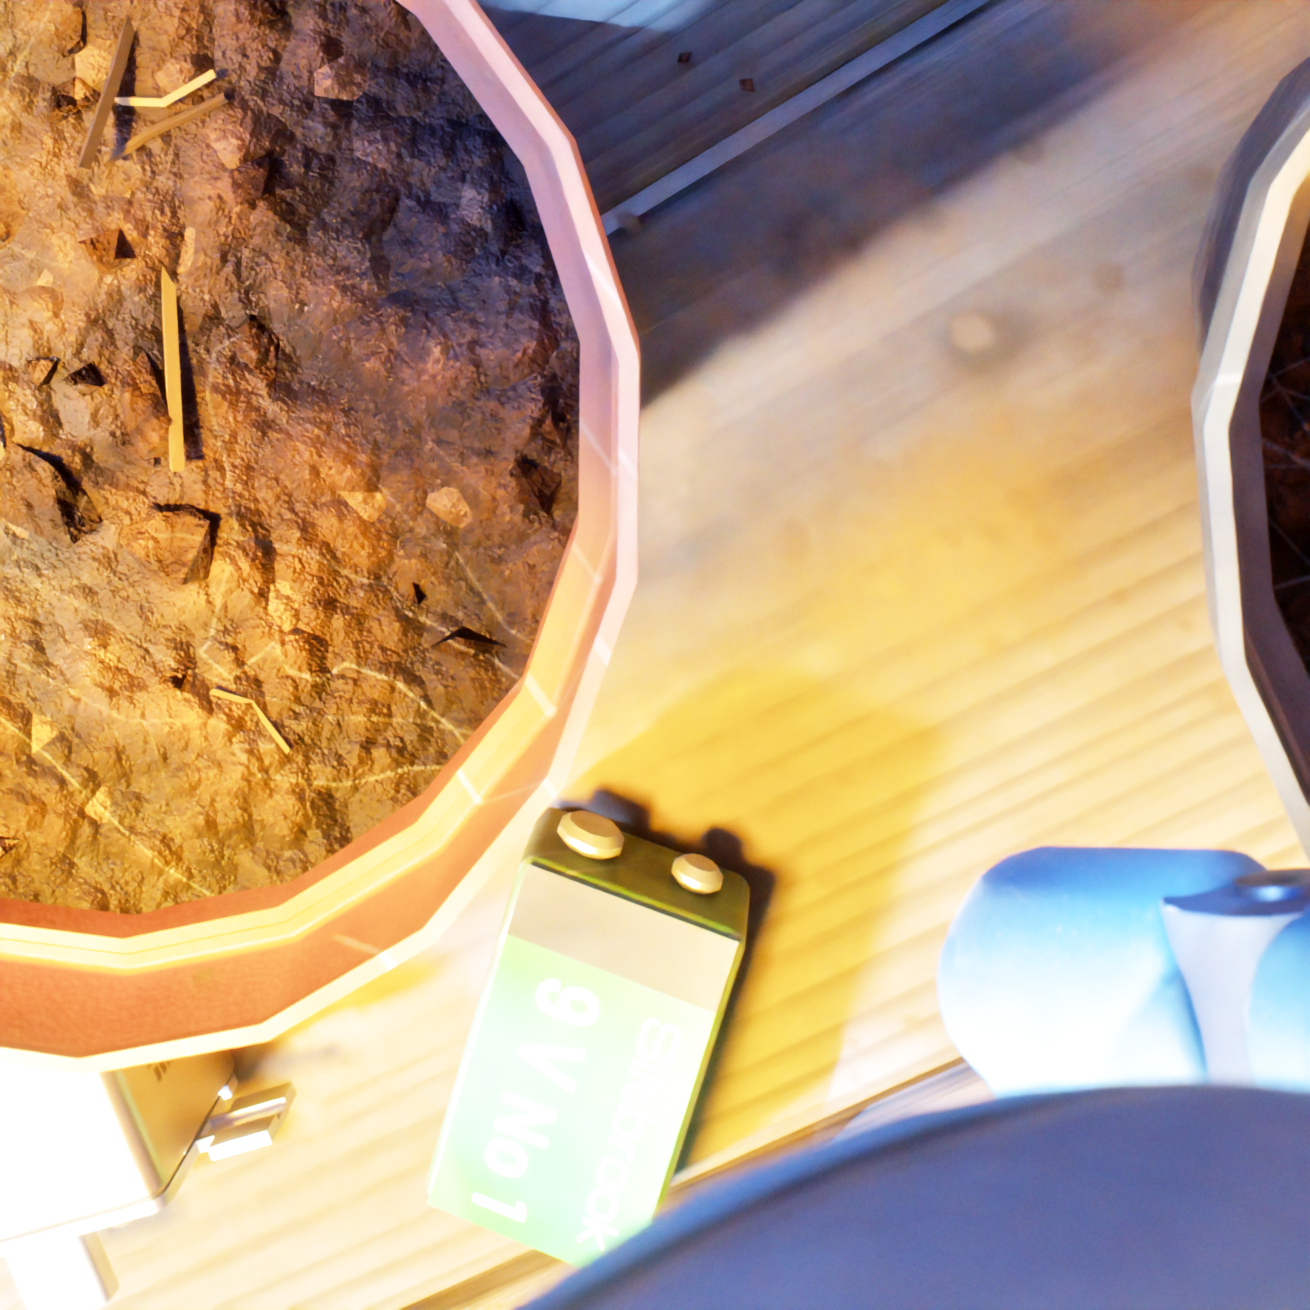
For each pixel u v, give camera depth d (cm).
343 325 15.6
